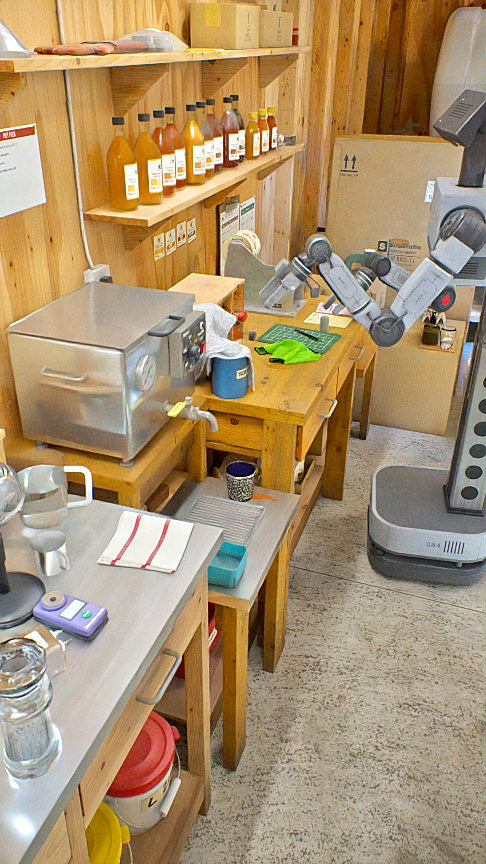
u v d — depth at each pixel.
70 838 1.049
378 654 2.299
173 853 1.600
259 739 2.019
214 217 2.699
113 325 1.552
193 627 1.439
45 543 1.313
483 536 2.439
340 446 2.923
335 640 2.350
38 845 0.886
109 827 1.434
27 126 1.562
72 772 0.945
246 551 1.660
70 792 0.947
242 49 2.217
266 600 2.084
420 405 3.520
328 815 1.829
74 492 1.975
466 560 2.484
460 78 4.595
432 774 1.933
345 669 2.243
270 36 2.469
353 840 1.775
